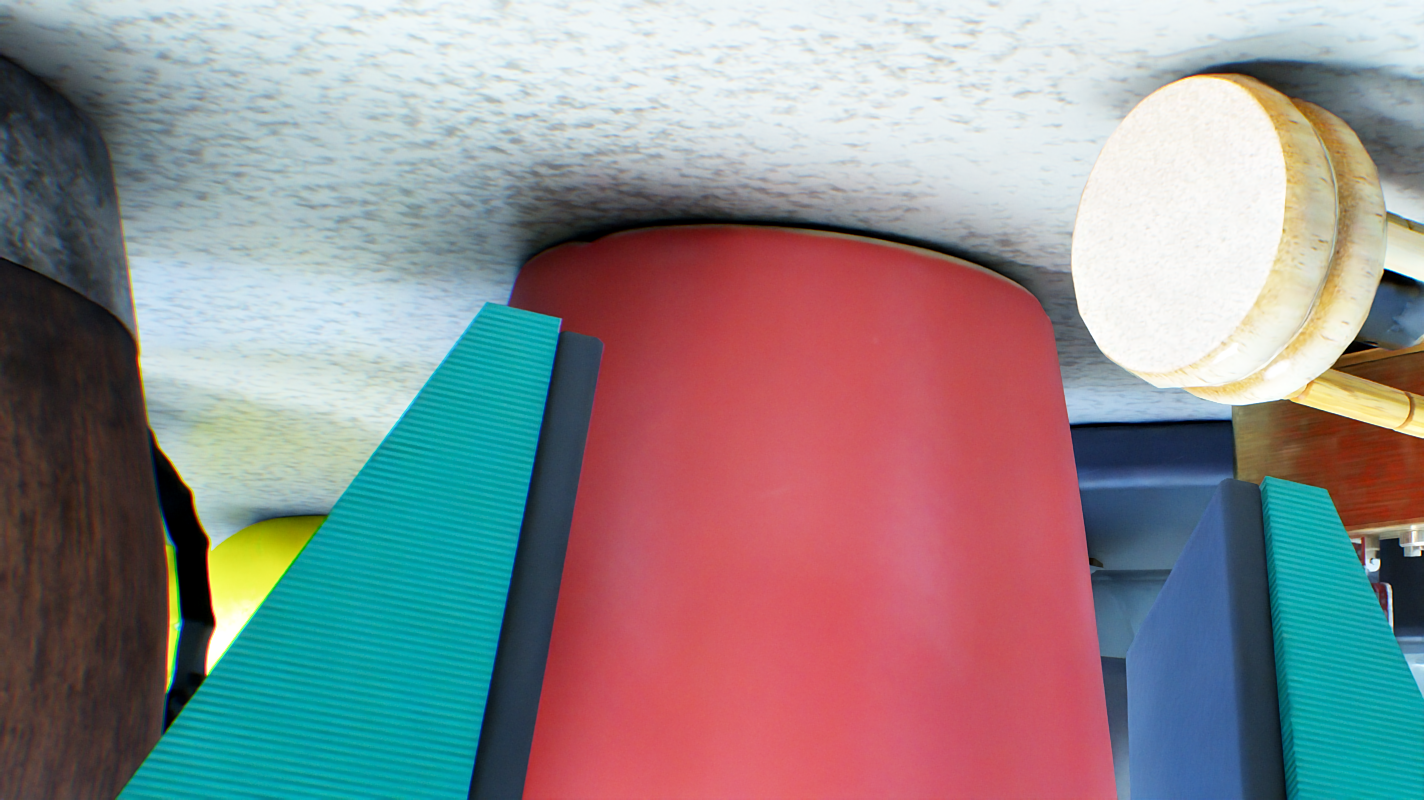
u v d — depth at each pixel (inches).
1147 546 18.26
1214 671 4.06
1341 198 9.15
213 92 10.07
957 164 10.77
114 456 9.87
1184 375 9.23
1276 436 14.05
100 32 9.42
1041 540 11.96
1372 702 3.96
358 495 3.51
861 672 10.95
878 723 10.92
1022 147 10.51
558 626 10.98
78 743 9.38
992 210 11.44
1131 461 15.89
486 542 3.53
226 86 10.00
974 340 11.93
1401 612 15.25
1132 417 15.88
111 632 9.65
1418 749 3.92
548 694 10.86
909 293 11.74
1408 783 3.86
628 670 10.80
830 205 11.42
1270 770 3.82
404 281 12.97
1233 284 9.03
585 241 12.12
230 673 3.23
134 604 9.89
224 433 17.15
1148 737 4.36
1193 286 9.19
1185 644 4.25
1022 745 11.43
